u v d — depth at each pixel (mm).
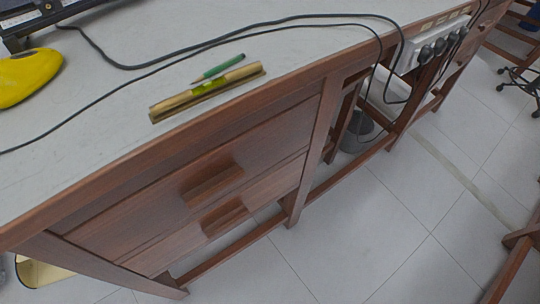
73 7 392
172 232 493
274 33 382
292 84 339
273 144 485
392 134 1202
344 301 925
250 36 378
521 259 835
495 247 1001
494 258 973
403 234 1069
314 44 366
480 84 1677
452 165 1255
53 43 406
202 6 445
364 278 972
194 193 424
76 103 306
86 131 278
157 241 483
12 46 356
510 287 900
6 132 282
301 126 501
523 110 1528
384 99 540
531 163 1265
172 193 400
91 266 398
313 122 519
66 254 334
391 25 411
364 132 1304
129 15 443
